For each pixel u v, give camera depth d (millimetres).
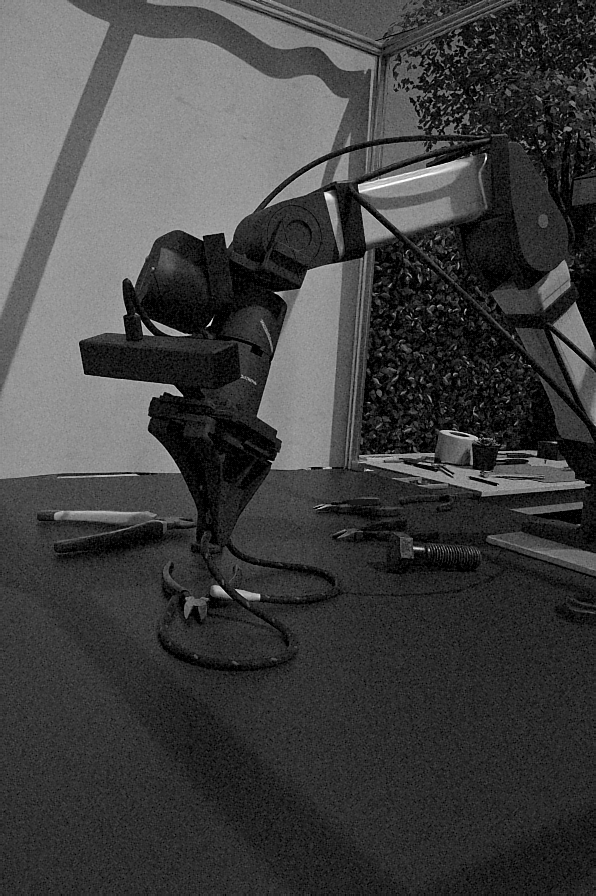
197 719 395
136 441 1170
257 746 372
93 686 424
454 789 344
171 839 294
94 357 523
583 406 748
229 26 1145
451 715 419
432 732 398
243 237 599
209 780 338
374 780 348
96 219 1085
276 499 1031
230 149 1180
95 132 1062
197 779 338
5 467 1041
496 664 498
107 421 1143
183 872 275
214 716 400
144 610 556
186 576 649
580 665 504
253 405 576
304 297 1289
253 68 1186
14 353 1025
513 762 371
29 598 563
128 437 1164
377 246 633
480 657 509
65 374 1096
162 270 540
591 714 430
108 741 366
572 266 3716
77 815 304
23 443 1056
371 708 422
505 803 334
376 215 569
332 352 1355
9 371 1024
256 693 431
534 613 611
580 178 3817
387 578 685
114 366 516
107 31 1047
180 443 561
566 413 770
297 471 1301
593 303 3833
